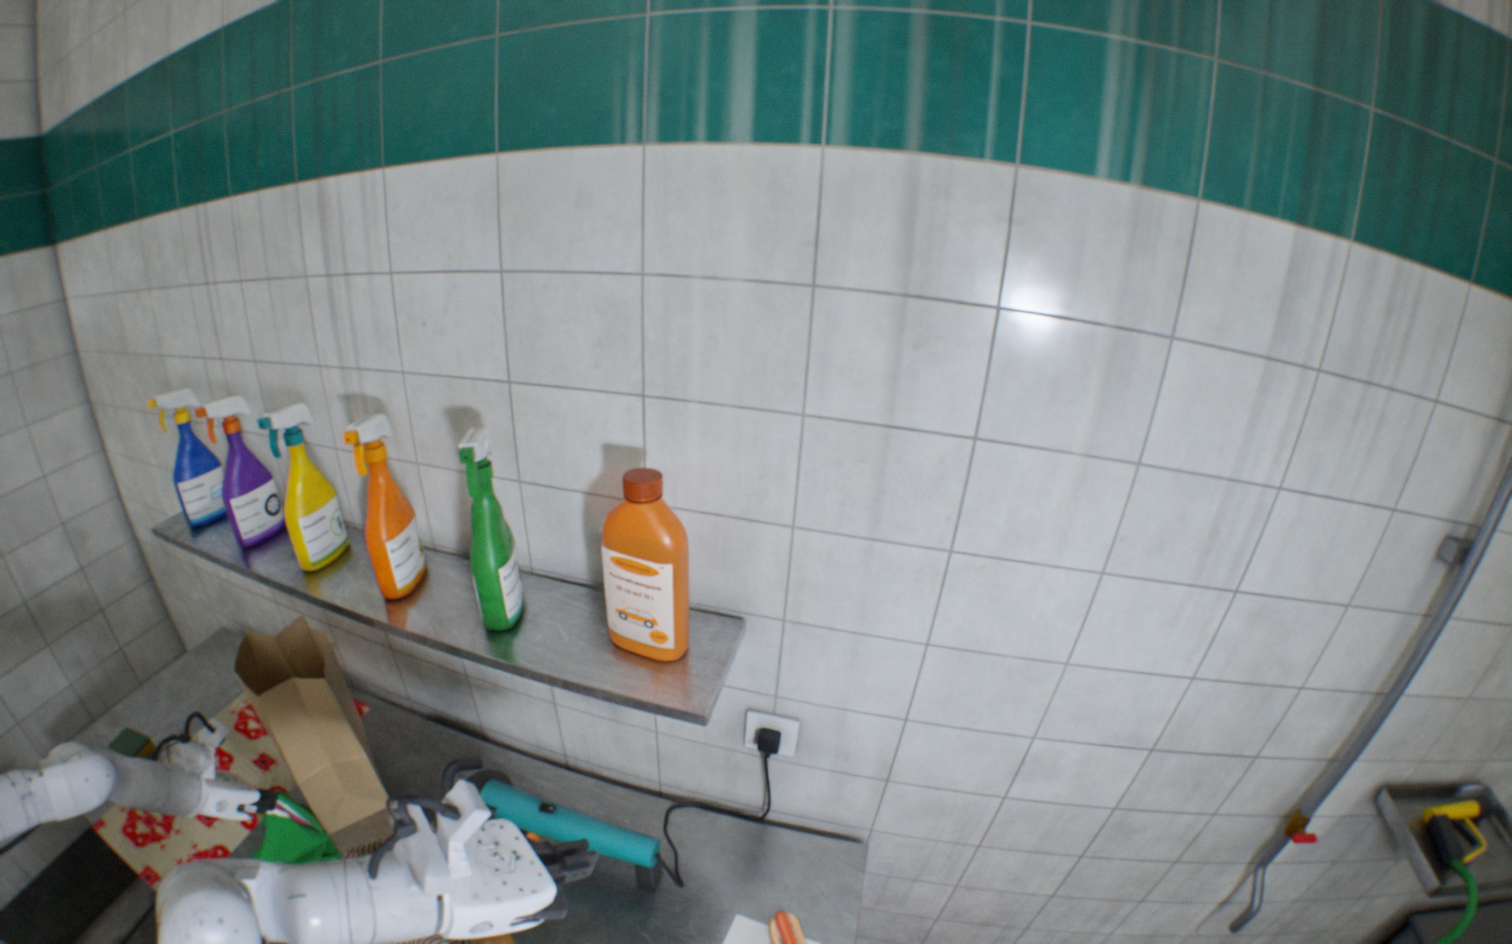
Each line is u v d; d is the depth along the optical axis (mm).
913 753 877
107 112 781
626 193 645
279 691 764
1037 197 541
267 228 789
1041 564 700
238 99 705
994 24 480
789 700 890
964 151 542
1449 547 510
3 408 934
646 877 834
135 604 1376
